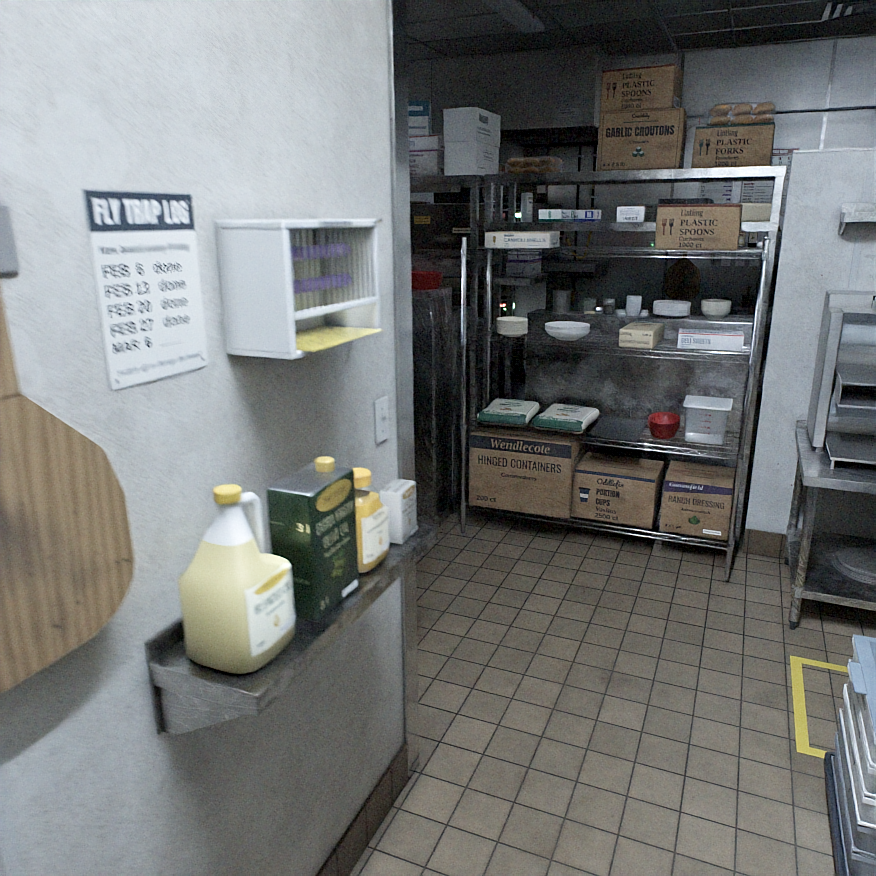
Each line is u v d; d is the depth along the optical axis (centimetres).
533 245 355.0
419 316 378.5
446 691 272.7
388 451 193.1
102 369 103.8
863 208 322.6
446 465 417.0
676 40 604.4
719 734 249.4
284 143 137.2
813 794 223.3
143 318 109.6
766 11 520.4
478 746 244.2
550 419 371.2
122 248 104.6
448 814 216.4
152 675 118.7
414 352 385.2
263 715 151.6
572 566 370.1
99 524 100.2
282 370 144.5
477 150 388.5
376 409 182.8
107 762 112.8
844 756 200.4
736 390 372.8
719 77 640.8
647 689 273.3
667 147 358.2
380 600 198.5
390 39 168.5
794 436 359.9
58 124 93.3
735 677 280.2
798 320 345.3
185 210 115.2
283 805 162.9
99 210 100.2
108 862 115.3
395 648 211.5
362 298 150.0
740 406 374.1
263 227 118.3
